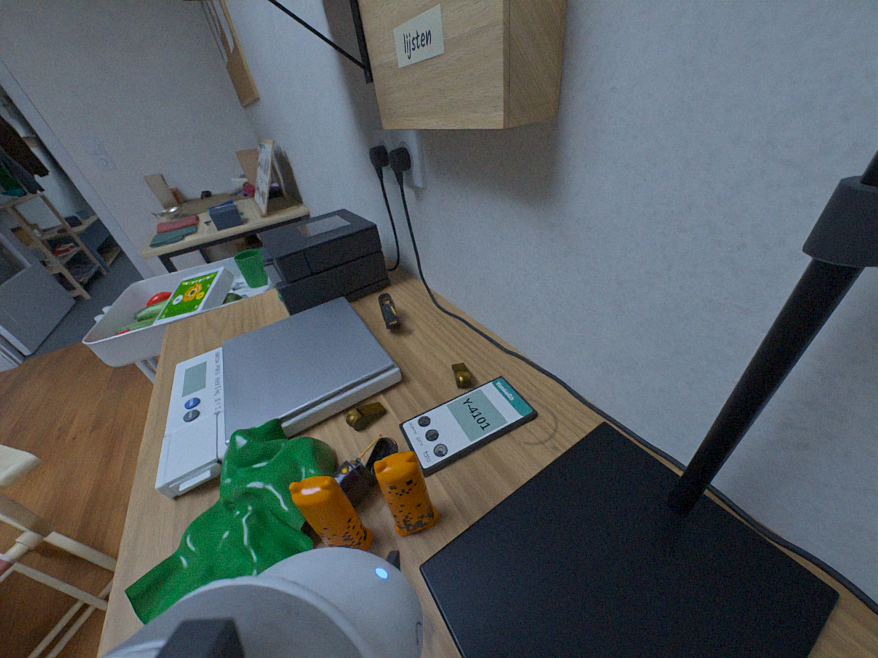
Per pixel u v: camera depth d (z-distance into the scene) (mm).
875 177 122
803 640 205
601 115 251
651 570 243
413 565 275
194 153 2125
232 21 1326
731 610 220
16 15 1568
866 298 174
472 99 274
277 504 286
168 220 1750
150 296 995
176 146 2065
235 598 74
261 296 735
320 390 407
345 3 510
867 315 176
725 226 213
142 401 1683
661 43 204
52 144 1792
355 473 300
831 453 213
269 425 370
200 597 77
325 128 847
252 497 301
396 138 522
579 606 232
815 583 226
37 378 1983
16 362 2126
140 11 1757
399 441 377
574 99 264
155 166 2055
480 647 221
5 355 2075
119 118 1887
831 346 193
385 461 245
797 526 249
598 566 249
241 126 2190
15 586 1032
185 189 2181
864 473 203
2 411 1765
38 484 1342
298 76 867
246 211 1685
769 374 175
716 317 239
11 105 3665
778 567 235
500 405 390
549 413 382
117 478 1316
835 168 165
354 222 641
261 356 481
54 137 1785
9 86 1638
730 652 205
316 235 604
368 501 324
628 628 220
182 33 1870
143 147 1990
